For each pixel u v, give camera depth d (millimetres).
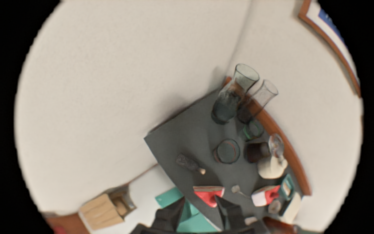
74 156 158
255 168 313
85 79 99
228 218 71
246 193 270
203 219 293
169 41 162
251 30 208
